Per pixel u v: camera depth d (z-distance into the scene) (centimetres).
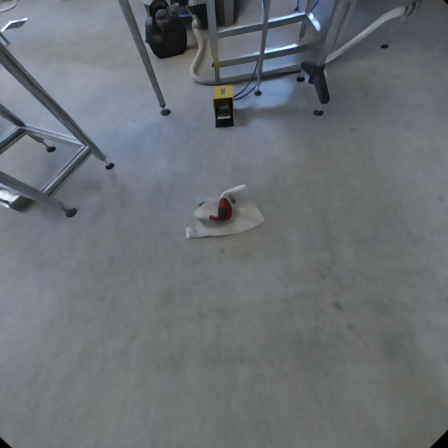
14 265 88.7
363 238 78.9
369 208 84.8
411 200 84.8
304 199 90.1
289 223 85.2
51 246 91.5
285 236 82.5
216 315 70.8
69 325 74.4
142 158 113.9
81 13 233.6
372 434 54.5
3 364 71.0
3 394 66.9
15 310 79.3
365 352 62.2
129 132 126.7
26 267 87.6
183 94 141.6
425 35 141.4
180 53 170.1
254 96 131.9
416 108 110.0
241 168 102.8
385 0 172.0
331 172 95.9
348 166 96.5
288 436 55.5
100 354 68.8
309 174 96.6
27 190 79.6
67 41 201.1
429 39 138.7
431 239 76.5
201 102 134.7
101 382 65.2
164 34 153.7
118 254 86.1
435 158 93.6
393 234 78.6
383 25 154.0
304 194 91.4
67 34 209.0
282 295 71.8
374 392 58.1
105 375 65.9
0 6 265.8
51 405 64.1
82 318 75.0
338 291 70.6
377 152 98.8
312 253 78.0
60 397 64.8
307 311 68.6
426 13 155.3
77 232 93.8
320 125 112.2
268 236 83.3
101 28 210.0
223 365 63.7
